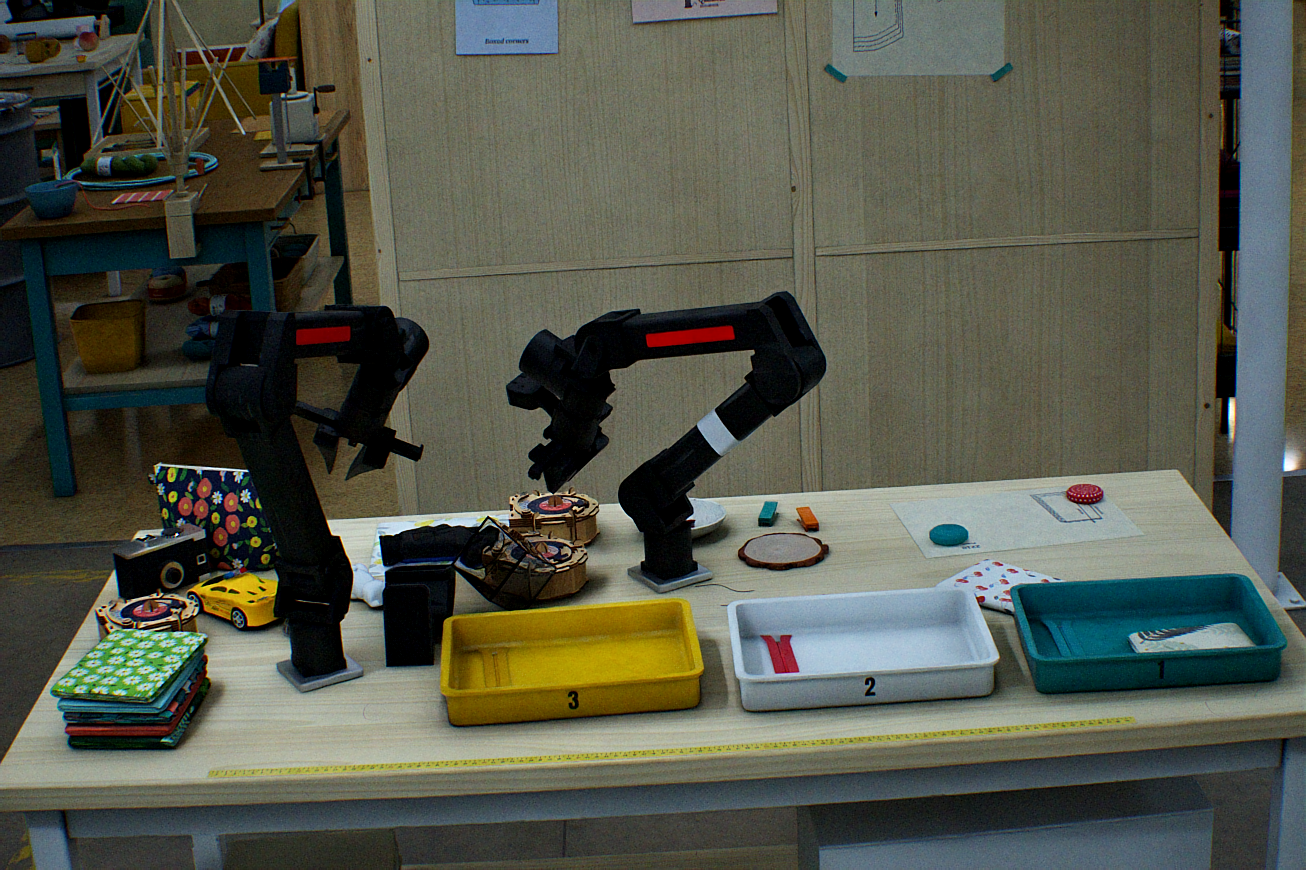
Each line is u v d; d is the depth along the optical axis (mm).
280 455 2275
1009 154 4321
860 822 2383
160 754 2239
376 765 2194
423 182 4314
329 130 6455
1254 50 4112
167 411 6317
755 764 2179
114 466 5826
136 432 6127
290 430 2291
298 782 2175
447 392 4450
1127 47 4258
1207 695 2236
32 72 7517
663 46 4241
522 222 4344
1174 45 4258
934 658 2369
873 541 2741
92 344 5639
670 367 4444
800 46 4243
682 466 2572
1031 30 4244
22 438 6134
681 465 2572
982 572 2578
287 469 2289
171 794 2177
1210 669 2249
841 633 2452
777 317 2495
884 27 4236
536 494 2836
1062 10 4233
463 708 2265
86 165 5943
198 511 2762
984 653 2311
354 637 2528
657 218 4348
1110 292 4414
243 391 2227
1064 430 4505
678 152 4307
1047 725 2195
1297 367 6112
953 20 4234
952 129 4304
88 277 8164
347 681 2405
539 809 2231
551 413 2681
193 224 5321
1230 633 2344
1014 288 4408
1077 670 2254
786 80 4267
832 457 4511
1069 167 4332
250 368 2244
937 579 2604
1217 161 4330
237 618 2561
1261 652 2241
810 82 4269
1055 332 4438
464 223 4342
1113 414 4496
